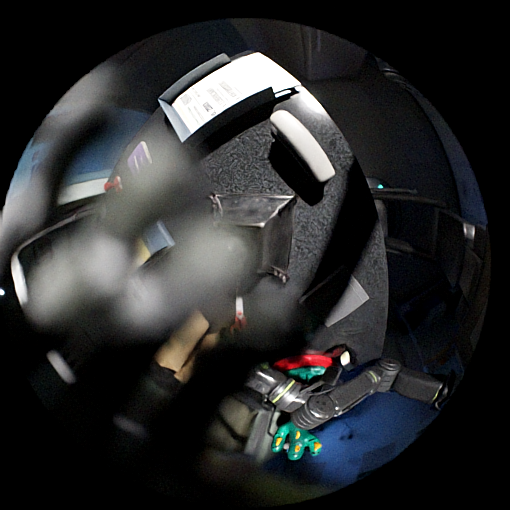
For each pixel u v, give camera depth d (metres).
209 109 0.174
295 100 0.144
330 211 0.214
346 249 0.228
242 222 0.193
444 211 0.177
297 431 0.200
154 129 0.225
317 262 0.255
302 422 0.145
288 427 0.227
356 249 0.222
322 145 0.172
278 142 0.192
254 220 0.204
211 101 0.165
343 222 0.213
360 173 0.170
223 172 0.238
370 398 0.662
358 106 0.499
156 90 0.482
